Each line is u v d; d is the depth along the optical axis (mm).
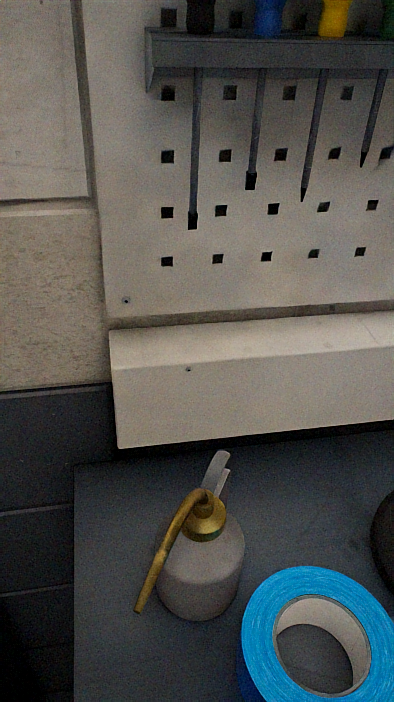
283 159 437
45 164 406
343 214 456
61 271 466
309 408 543
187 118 383
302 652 449
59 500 663
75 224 441
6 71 363
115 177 401
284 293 498
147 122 380
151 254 447
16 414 560
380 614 427
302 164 421
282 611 427
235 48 322
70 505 677
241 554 441
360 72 383
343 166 428
